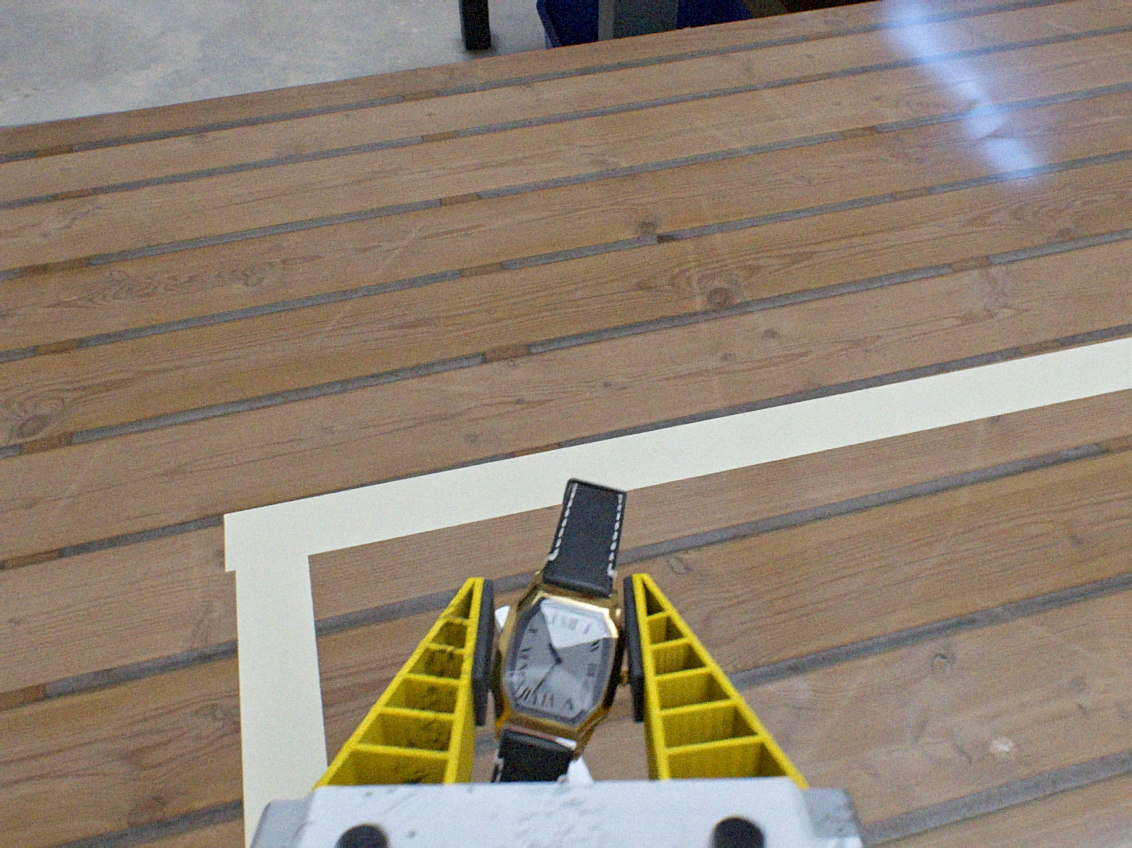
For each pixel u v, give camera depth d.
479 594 0.199
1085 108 0.577
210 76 2.135
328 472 0.410
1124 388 0.435
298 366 0.449
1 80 2.134
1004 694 0.344
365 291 0.482
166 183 0.540
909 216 0.514
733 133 0.564
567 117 0.577
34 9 2.336
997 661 0.352
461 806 0.116
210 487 0.406
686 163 0.546
